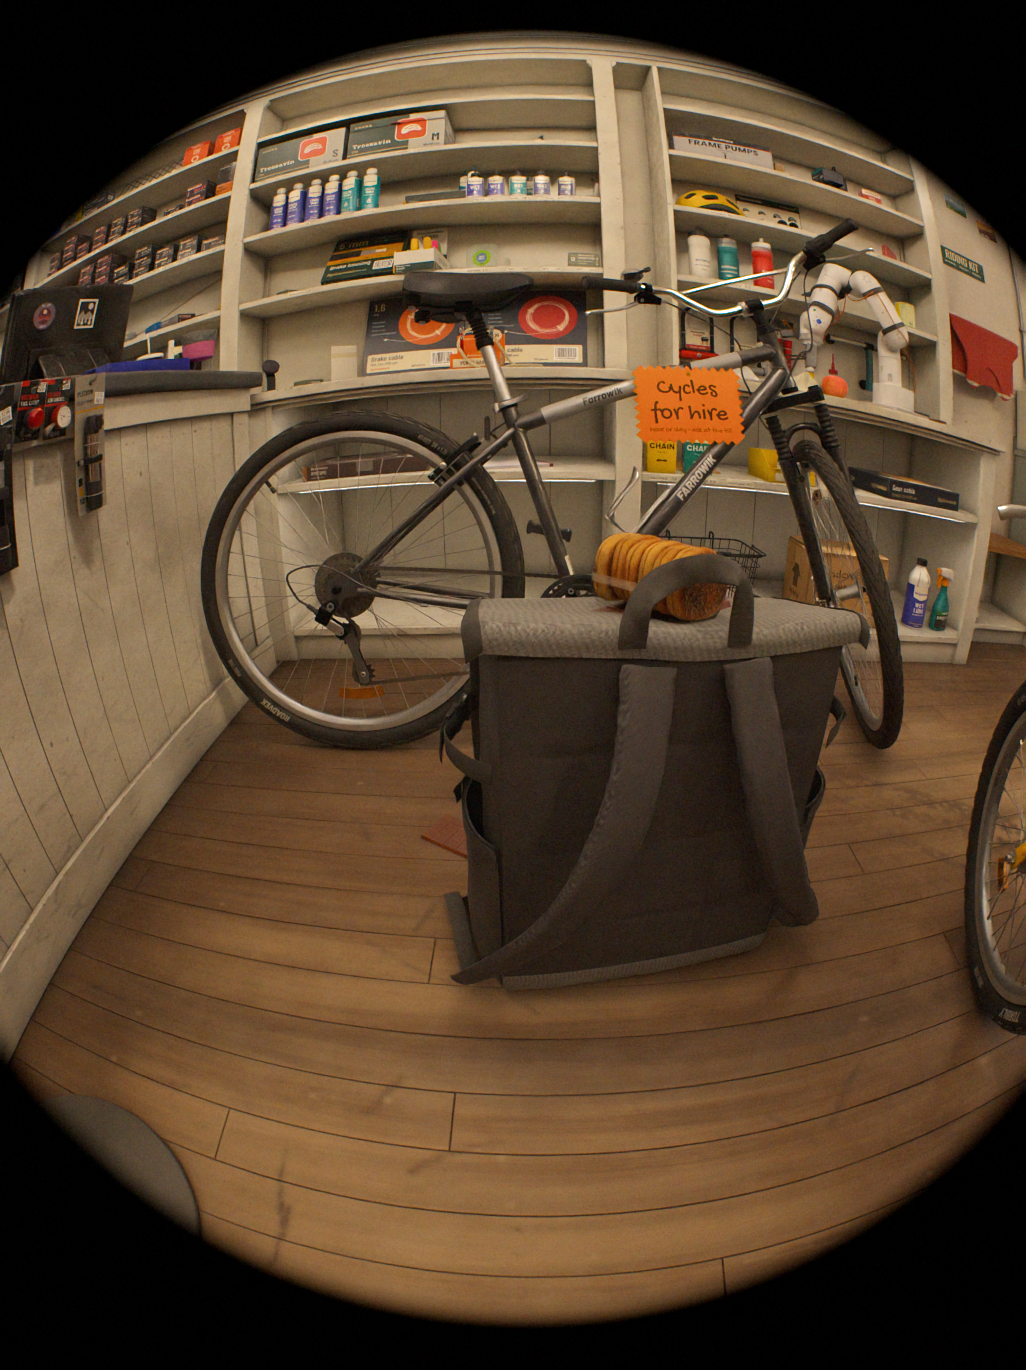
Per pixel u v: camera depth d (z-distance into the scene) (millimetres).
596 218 1547
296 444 1133
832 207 1407
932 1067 506
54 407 610
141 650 1025
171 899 840
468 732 1376
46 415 597
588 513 2101
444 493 1103
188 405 1071
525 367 1365
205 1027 621
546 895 639
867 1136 444
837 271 1309
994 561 2055
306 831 1042
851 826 1015
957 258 1465
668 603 540
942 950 695
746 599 509
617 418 1444
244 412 1365
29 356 802
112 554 902
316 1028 657
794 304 1556
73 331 905
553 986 724
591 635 513
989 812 708
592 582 1144
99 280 1394
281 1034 638
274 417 1455
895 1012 615
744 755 526
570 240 1656
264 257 1631
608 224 1414
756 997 696
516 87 1313
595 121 1345
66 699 782
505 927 663
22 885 608
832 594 1231
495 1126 540
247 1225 353
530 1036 668
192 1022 624
